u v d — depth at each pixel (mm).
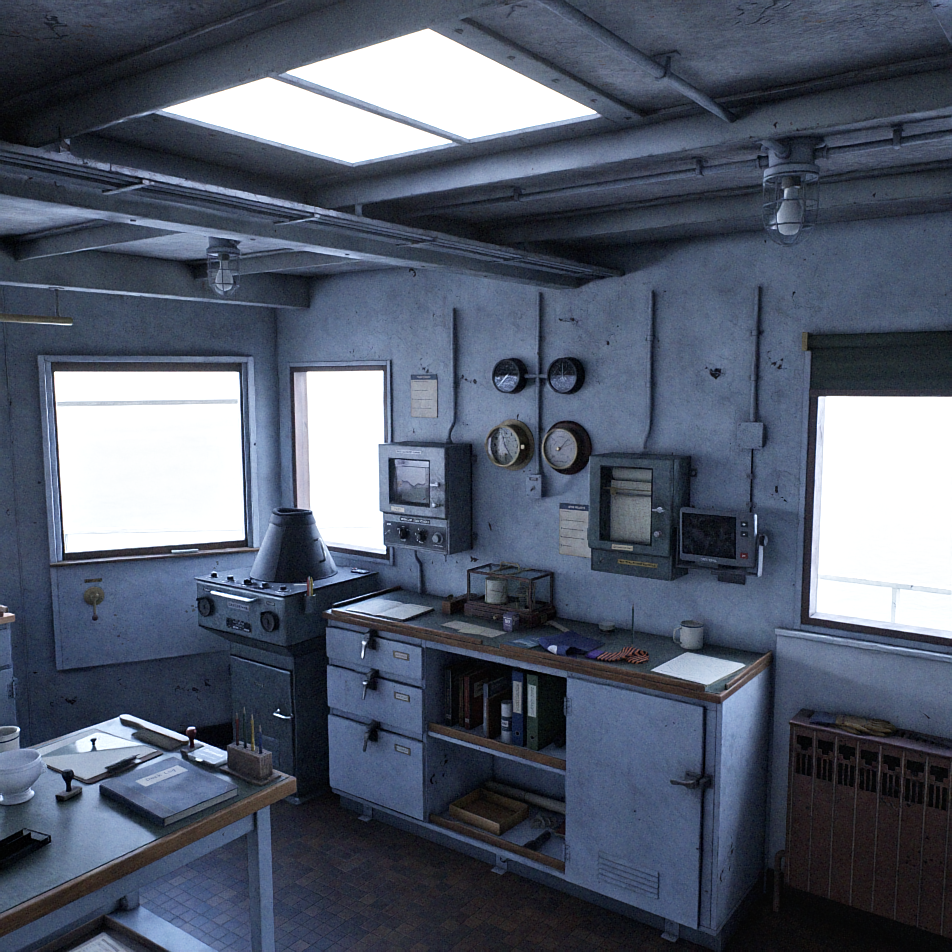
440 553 3787
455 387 3849
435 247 2572
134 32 1294
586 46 1354
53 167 1623
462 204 2447
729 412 3152
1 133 1684
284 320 4453
